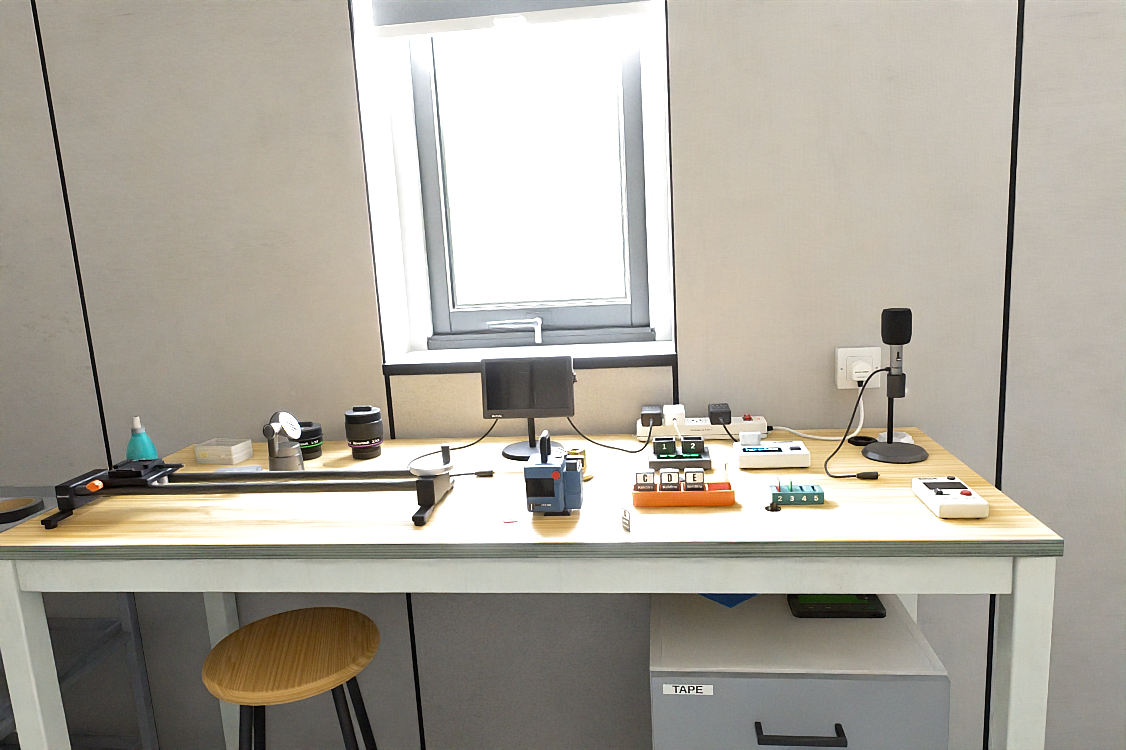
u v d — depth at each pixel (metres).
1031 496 1.621
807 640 1.268
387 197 1.784
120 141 1.713
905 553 1.053
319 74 1.634
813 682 1.167
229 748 1.895
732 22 1.520
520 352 1.787
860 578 1.080
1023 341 1.566
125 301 1.783
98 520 1.315
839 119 1.530
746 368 1.642
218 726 1.969
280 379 1.773
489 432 1.630
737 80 1.539
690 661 1.226
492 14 1.642
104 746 1.846
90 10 1.667
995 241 1.537
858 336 1.603
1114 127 1.475
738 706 1.189
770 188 1.569
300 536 1.189
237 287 1.744
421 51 1.810
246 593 1.887
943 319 1.577
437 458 1.304
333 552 1.155
